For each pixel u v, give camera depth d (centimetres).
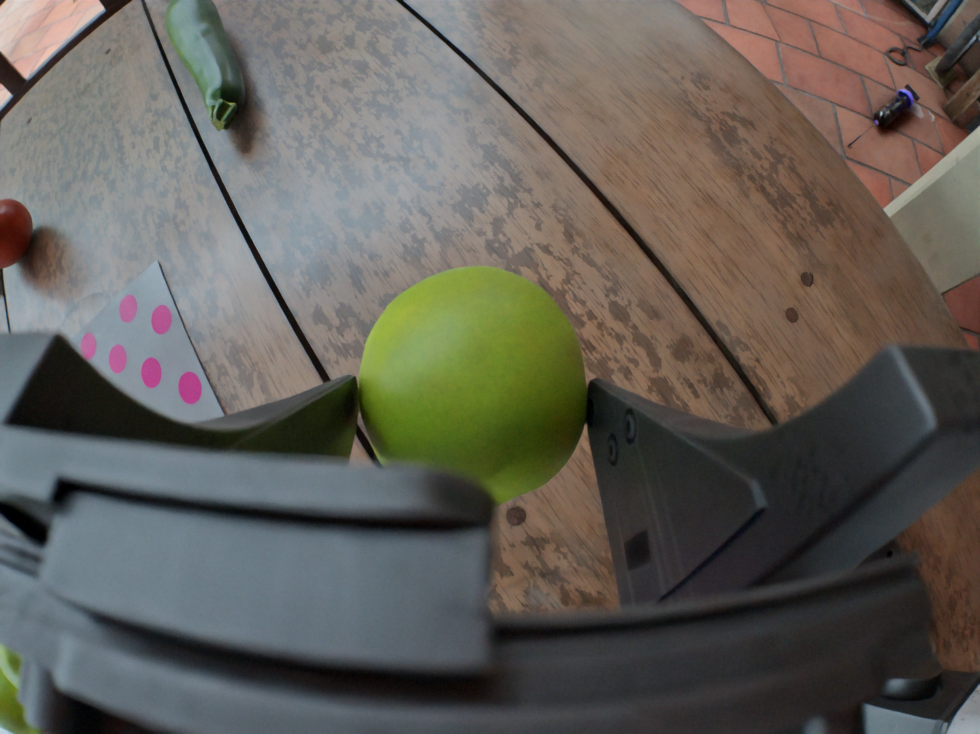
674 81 32.9
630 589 10.8
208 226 31.7
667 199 30.7
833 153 31.4
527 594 26.1
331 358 29.3
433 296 13.6
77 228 32.7
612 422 12.5
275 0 37.1
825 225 30.1
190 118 35.1
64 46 60.4
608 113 32.3
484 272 14.3
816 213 30.3
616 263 29.9
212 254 31.2
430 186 31.5
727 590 6.7
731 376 28.2
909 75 127.8
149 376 29.4
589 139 31.9
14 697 18.5
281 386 29.0
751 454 6.3
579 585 26.1
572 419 13.5
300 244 31.0
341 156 32.4
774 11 133.2
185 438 5.9
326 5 36.3
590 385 14.7
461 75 33.5
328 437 12.1
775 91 32.7
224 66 31.1
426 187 31.5
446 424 12.3
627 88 32.8
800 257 29.6
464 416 12.2
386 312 14.2
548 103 32.6
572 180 31.2
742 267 29.6
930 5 141.5
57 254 32.3
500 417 12.3
